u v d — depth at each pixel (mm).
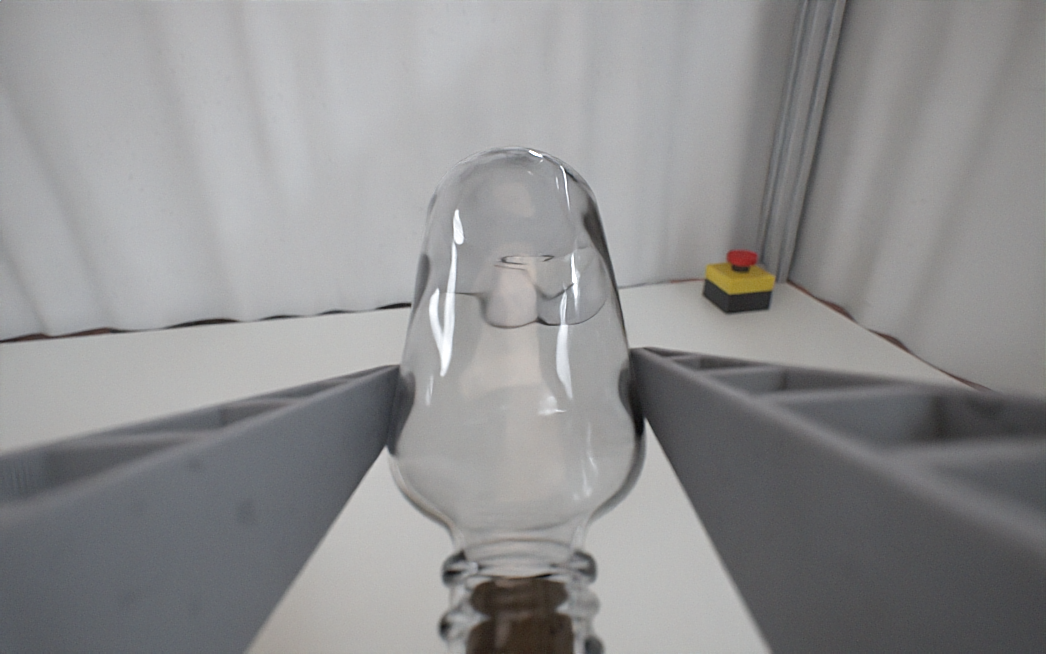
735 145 749
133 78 601
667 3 658
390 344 658
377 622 322
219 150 636
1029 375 499
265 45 601
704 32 692
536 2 633
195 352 648
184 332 700
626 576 348
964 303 543
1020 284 499
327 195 685
